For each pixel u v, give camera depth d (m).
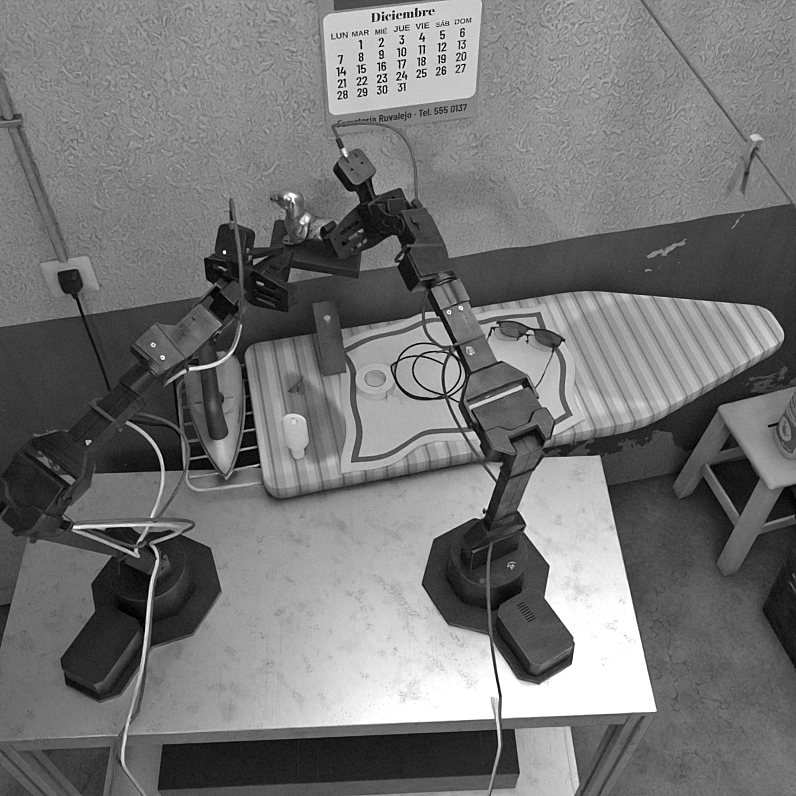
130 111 1.424
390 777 1.885
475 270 1.856
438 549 1.574
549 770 1.991
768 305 2.163
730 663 2.301
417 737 1.936
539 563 1.557
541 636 1.426
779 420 2.285
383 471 1.643
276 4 1.347
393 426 1.697
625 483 2.644
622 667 1.450
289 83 1.449
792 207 1.925
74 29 1.309
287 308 1.342
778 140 1.773
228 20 1.349
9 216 1.518
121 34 1.329
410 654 1.464
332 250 1.360
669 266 1.979
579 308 1.892
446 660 1.457
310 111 1.495
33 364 1.781
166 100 1.424
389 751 1.918
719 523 2.559
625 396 1.743
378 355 1.809
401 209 1.329
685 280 2.027
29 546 1.588
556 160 1.688
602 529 1.609
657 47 1.551
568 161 1.696
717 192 1.843
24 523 1.134
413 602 1.521
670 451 2.573
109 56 1.350
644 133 1.686
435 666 1.451
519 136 1.628
